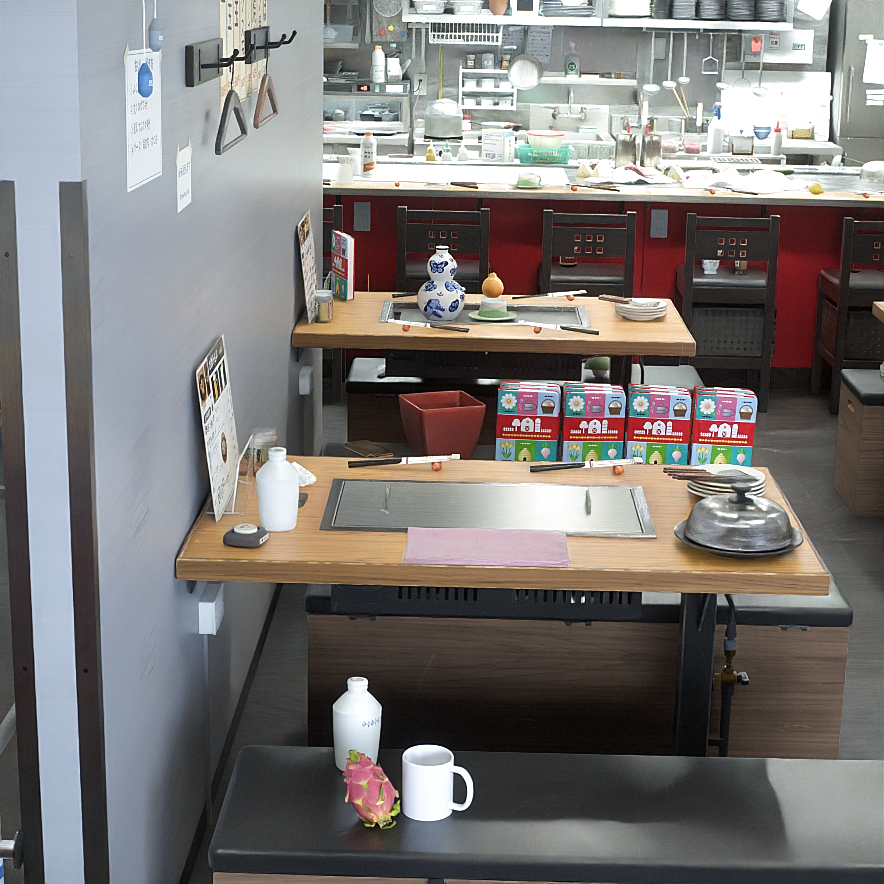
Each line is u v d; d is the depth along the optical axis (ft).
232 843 8.974
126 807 9.192
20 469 8.125
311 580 10.510
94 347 8.157
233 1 12.461
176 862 10.867
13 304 7.930
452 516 11.361
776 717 12.726
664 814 9.354
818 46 33.250
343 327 17.341
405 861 8.905
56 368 8.005
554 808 9.401
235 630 13.469
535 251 24.922
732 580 10.455
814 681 12.649
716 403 15.767
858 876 8.873
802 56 32.824
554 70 33.465
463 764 9.916
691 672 11.754
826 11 33.083
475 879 8.957
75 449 8.095
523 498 11.780
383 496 11.762
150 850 9.936
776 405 24.413
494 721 12.778
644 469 12.579
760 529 10.570
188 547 10.697
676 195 23.970
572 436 15.866
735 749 12.795
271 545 10.766
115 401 8.676
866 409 19.092
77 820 8.576
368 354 25.348
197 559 10.496
